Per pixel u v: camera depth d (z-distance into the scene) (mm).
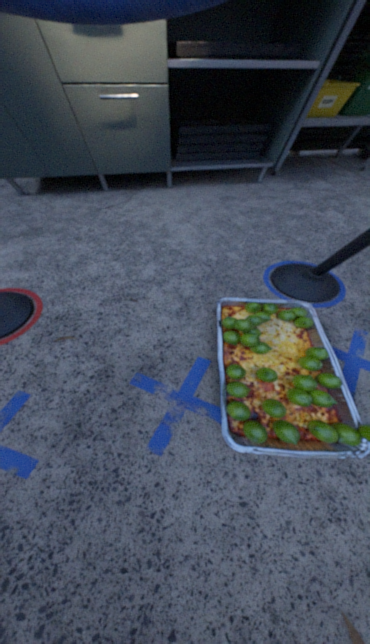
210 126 890
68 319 558
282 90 872
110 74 638
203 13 781
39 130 752
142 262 712
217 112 1098
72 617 265
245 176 1217
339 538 311
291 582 284
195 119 972
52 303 593
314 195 1063
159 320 559
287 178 1204
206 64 655
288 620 265
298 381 384
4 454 371
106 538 308
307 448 332
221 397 372
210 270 690
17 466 360
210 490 343
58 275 667
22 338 520
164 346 510
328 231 849
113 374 465
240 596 277
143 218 899
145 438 389
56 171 905
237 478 353
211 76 957
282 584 283
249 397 400
